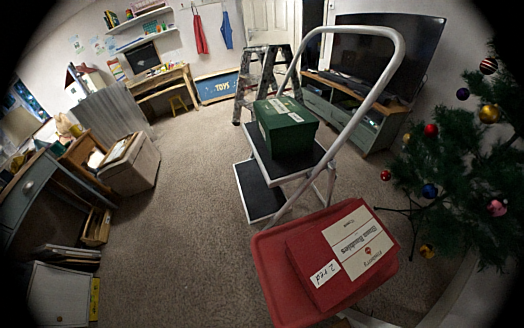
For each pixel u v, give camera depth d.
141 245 0.699
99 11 0.612
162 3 0.870
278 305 0.261
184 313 0.475
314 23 3.159
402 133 0.917
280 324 0.230
